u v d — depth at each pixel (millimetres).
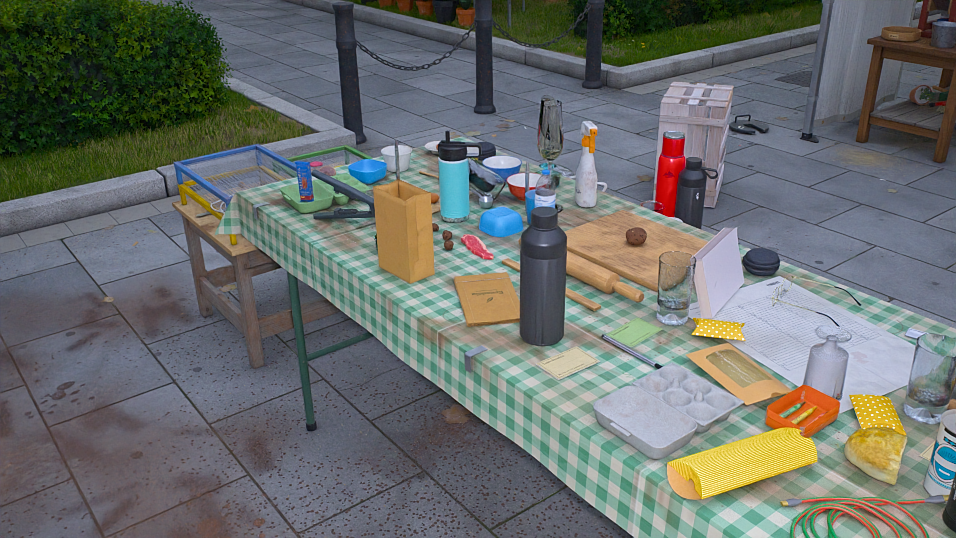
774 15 8036
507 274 1896
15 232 3967
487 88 5586
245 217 2395
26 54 4459
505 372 1557
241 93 5707
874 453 1261
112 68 4676
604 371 1555
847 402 1454
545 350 1623
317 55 7364
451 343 1661
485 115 5618
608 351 1616
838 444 1355
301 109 5372
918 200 4169
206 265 3632
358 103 5027
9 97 4467
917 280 3407
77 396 2766
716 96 4039
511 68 6814
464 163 2124
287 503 2295
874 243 3729
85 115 4690
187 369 2901
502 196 2347
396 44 7733
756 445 1304
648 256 1951
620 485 1350
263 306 3296
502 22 7899
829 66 4987
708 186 4069
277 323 2895
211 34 5115
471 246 2030
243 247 2690
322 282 2090
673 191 2696
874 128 5237
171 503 2302
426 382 2807
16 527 2228
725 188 4355
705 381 1461
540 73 6647
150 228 4001
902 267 3514
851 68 5152
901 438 1277
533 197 2176
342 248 2055
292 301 2383
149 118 4983
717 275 1731
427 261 1901
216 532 2195
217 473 2410
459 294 1816
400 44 7730
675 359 1587
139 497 2325
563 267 1578
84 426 2617
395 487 2346
